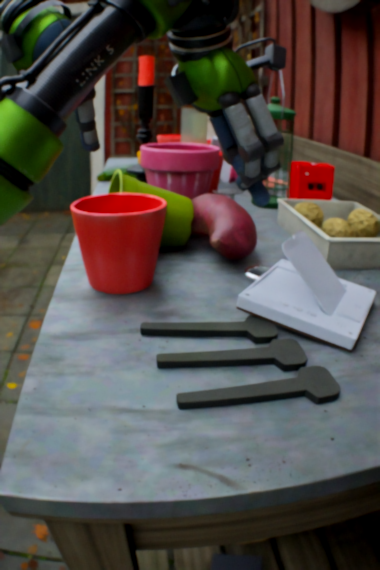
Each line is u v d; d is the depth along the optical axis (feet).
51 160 0.925
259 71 5.292
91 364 1.170
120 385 1.090
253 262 1.921
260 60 1.251
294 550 2.321
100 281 1.556
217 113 1.339
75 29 0.830
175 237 1.948
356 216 2.158
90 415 0.972
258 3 4.954
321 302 1.346
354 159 2.879
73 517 0.749
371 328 1.382
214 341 1.307
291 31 3.973
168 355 1.184
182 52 1.137
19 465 0.790
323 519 1.024
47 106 0.849
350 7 2.285
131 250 1.491
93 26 0.843
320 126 3.601
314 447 0.881
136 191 1.823
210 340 1.312
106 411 0.990
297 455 0.861
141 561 2.251
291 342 1.256
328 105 3.379
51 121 0.874
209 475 0.813
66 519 0.754
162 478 0.801
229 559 2.245
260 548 2.365
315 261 1.471
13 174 0.859
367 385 1.088
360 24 2.568
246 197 3.120
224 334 1.326
